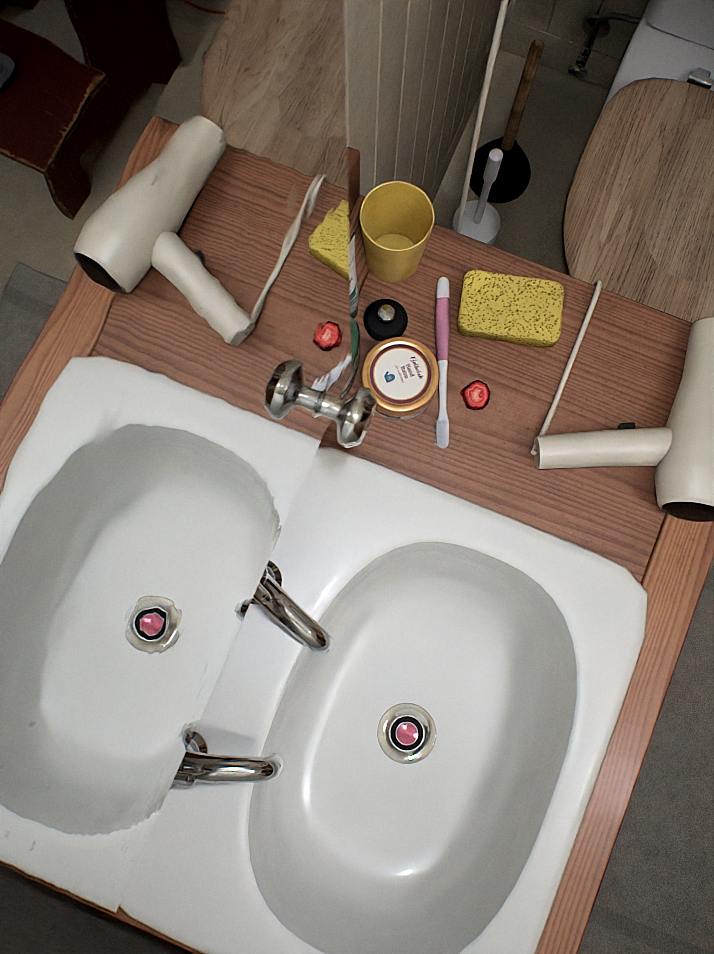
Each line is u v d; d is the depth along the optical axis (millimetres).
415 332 961
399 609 1035
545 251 1874
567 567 901
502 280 946
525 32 1878
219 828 855
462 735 1014
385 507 912
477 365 954
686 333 961
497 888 880
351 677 1023
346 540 906
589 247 1387
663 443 880
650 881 1640
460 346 958
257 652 886
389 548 906
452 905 929
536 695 993
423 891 968
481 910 876
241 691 879
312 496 914
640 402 947
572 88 1943
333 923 904
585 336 960
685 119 1423
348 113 871
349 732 1014
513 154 1792
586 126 1926
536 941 837
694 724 1692
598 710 875
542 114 1931
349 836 991
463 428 942
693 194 1399
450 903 935
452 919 906
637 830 1658
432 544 921
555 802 861
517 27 1873
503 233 1881
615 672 882
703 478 849
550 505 927
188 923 840
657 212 1394
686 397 893
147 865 849
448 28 1228
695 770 1677
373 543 905
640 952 1618
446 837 990
